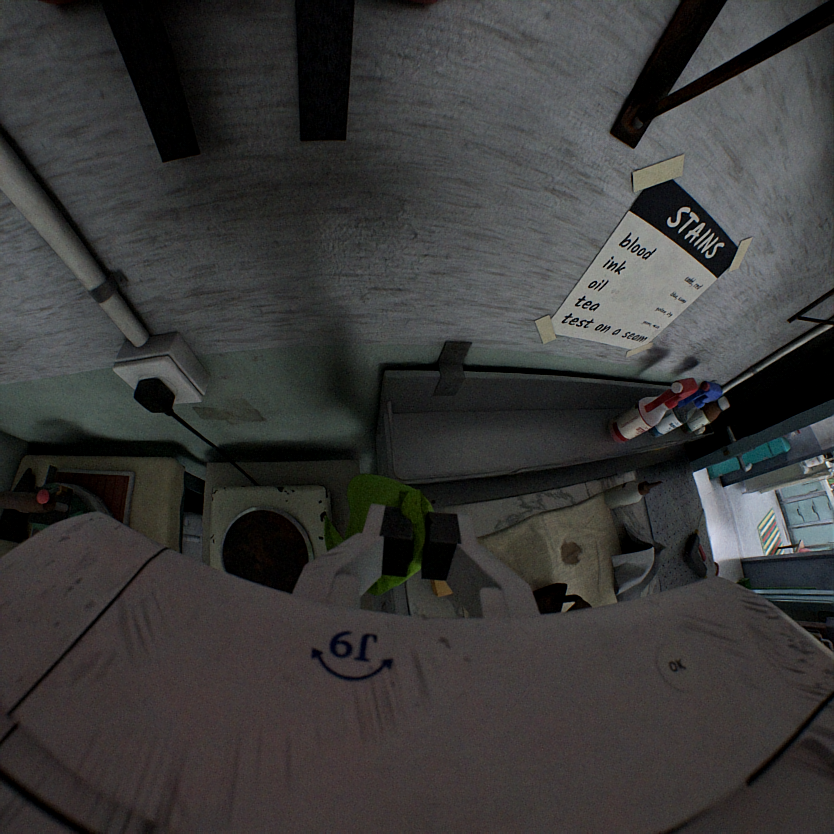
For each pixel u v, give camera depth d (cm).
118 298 13.3
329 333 25.7
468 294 23.2
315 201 13.5
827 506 137.9
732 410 84.1
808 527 158.2
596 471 50.8
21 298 9.0
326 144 10.1
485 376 33.1
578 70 6.1
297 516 41.6
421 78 7.3
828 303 17.3
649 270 19.3
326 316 23.6
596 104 7.6
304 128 7.9
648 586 39.7
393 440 33.0
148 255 12.4
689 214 12.6
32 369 15.3
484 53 6.1
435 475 32.1
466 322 26.7
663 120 7.2
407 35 5.3
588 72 6.1
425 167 12.4
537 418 43.3
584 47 5.1
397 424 38.2
